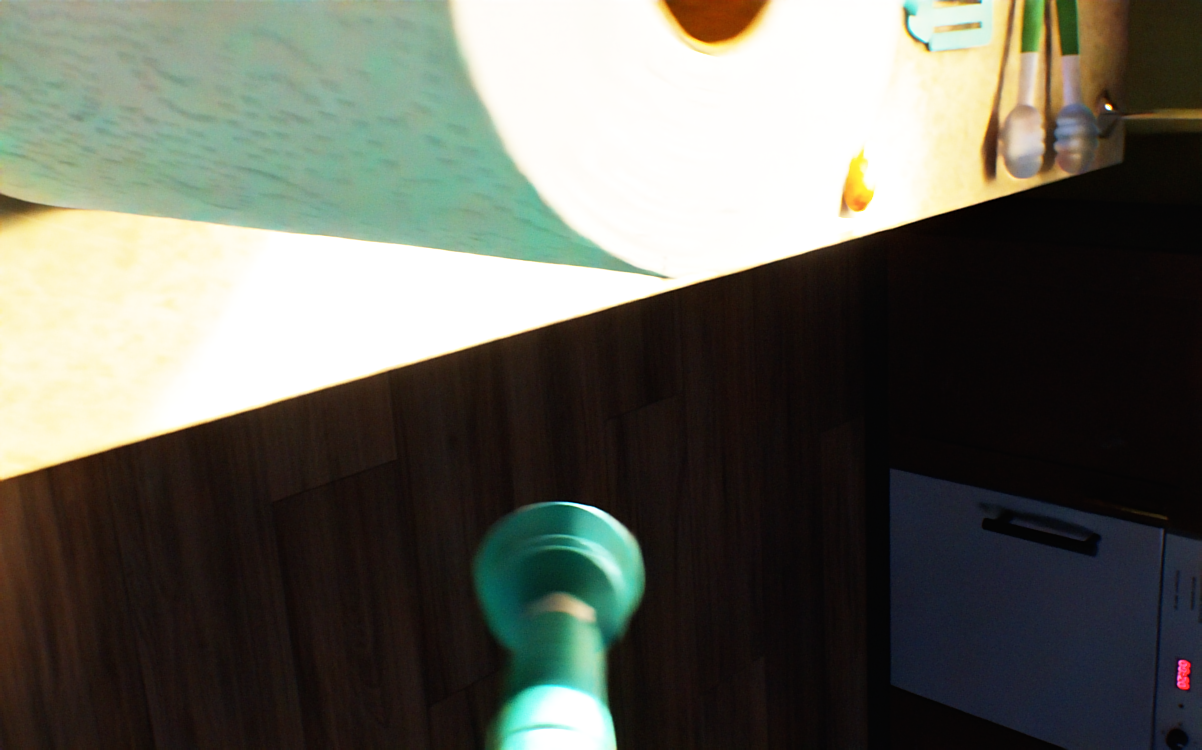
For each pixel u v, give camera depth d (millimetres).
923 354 2263
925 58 789
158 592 1417
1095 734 2183
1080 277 2011
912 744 2481
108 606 1376
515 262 563
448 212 217
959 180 841
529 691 194
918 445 2307
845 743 2578
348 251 498
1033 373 2117
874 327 2387
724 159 222
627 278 618
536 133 189
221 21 219
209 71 230
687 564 2112
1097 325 2017
